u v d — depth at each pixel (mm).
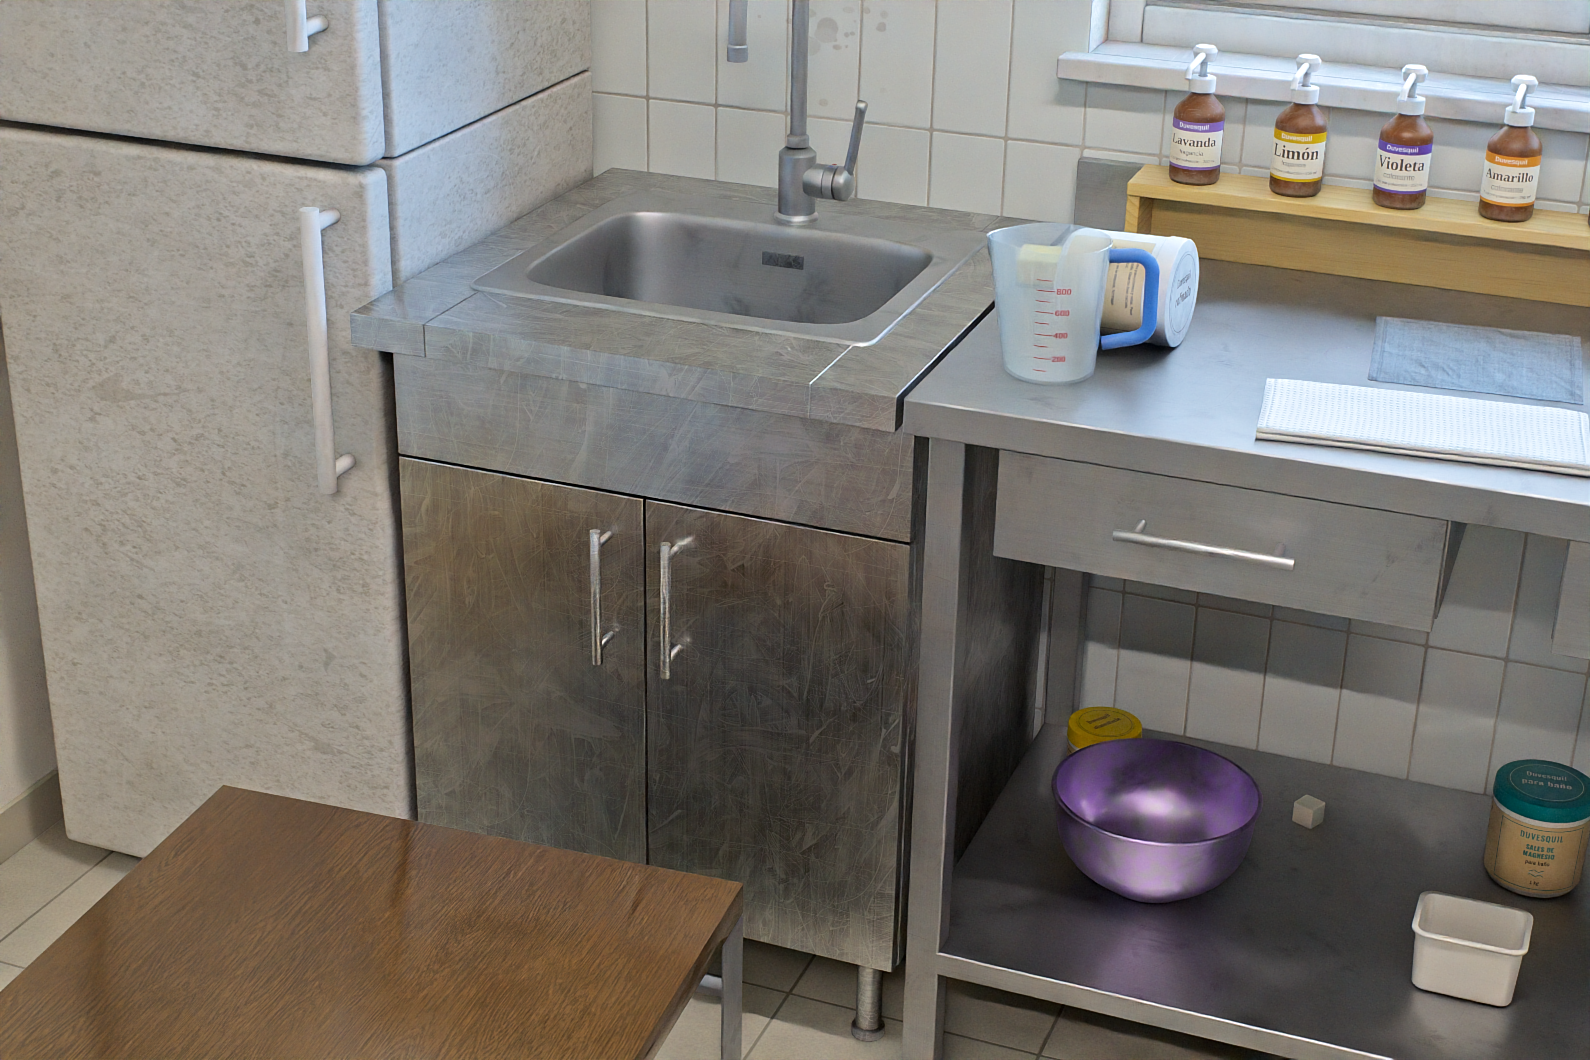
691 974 2245
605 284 2938
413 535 2774
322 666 2892
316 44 2559
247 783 3014
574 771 2819
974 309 2641
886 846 2691
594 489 2658
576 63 3044
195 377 2795
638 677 2731
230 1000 2177
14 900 3117
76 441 2902
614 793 2809
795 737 2681
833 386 2403
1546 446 2257
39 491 2956
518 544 2722
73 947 2251
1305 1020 2555
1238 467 2271
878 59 2973
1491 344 2561
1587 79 2749
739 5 2645
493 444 2682
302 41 2499
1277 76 2767
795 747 2686
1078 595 3075
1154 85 2814
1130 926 2717
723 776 2739
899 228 2914
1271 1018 2557
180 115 2660
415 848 2427
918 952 2669
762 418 2539
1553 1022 2560
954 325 2588
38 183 2772
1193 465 2288
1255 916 2742
